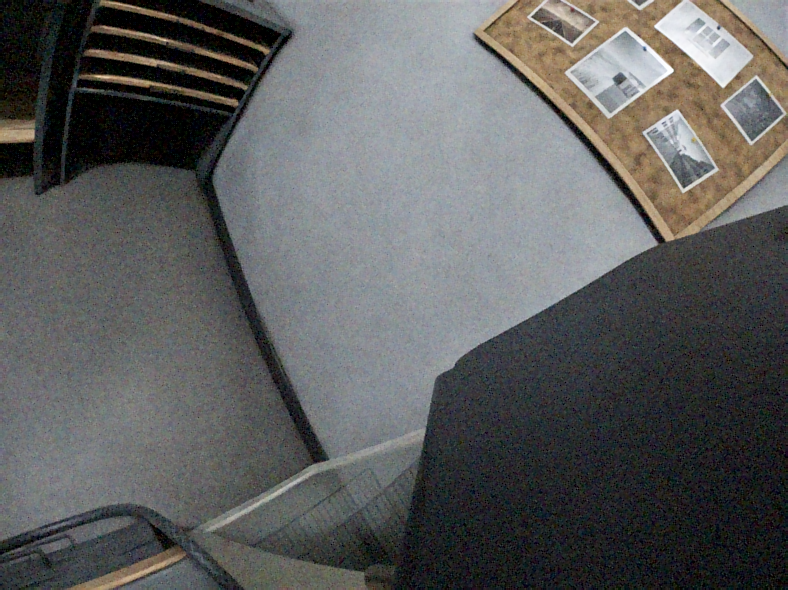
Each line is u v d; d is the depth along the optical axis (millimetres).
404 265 768
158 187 1220
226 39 1008
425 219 720
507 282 625
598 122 464
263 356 1191
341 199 868
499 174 606
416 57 674
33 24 461
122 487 602
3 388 447
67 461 518
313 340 1005
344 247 879
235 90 1136
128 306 897
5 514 285
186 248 1191
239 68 1107
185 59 883
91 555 221
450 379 69
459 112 635
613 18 390
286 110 986
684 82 345
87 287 804
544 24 475
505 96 569
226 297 1219
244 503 761
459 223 672
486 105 597
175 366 927
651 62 373
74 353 683
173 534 125
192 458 804
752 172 300
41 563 193
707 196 367
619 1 369
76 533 423
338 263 899
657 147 407
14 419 440
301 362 1060
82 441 583
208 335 1077
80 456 556
